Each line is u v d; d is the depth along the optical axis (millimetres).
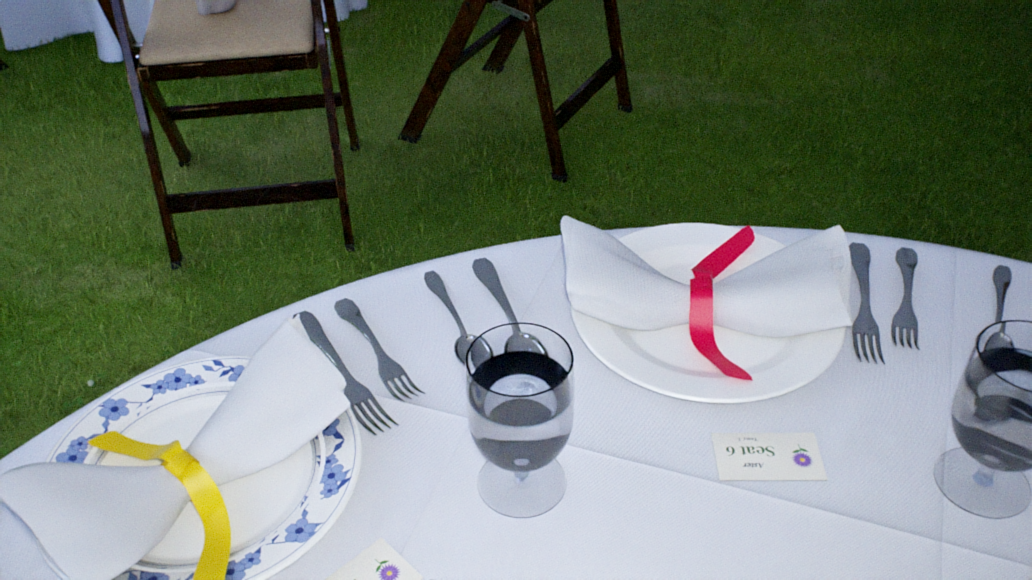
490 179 2515
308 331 953
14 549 777
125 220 2407
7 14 2997
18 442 1880
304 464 825
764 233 1065
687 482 815
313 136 2682
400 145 2642
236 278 2232
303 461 827
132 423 854
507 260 1037
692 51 3012
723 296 929
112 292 2204
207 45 2068
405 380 908
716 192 2456
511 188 2479
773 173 2514
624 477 820
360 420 867
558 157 2461
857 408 874
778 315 909
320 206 2438
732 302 923
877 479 815
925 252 1036
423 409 881
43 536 711
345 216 2261
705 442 847
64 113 2792
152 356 2029
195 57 2057
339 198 2239
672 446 844
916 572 749
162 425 861
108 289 2212
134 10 2973
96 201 2468
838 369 910
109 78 2912
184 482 775
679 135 2645
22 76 2956
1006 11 3134
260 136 2686
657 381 872
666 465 829
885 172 2508
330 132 2168
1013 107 2733
